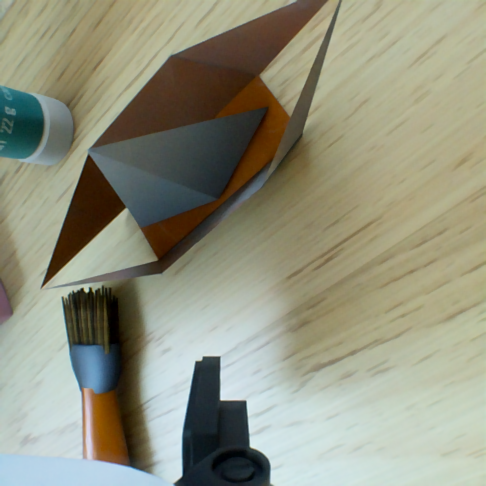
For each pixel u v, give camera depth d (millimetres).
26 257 193
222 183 140
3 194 199
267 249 139
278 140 136
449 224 115
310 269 133
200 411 89
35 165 188
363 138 125
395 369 123
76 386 182
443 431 117
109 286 171
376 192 123
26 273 194
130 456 169
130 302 166
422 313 119
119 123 138
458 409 115
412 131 118
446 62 114
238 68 134
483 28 109
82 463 54
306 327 134
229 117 125
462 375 115
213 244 148
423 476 120
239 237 144
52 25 181
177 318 156
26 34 189
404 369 122
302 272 134
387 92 121
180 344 156
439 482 118
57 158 177
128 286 166
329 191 130
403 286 121
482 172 111
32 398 195
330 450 132
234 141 132
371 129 123
